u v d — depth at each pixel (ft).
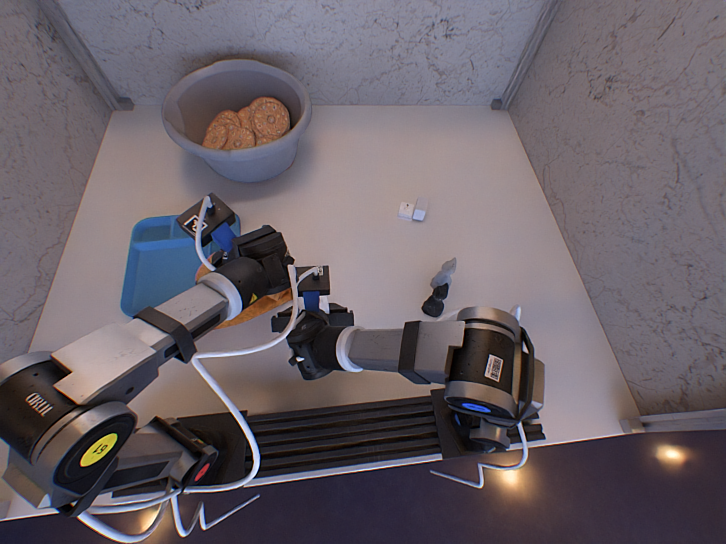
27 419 0.766
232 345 2.397
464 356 1.032
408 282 2.748
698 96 1.914
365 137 3.483
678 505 4.494
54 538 3.812
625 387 2.497
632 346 2.446
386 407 2.215
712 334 1.922
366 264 2.792
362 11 2.904
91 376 0.834
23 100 2.356
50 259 2.496
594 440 4.782
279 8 2.815
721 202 1.836
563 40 2.934
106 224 2.759
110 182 2.954
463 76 3.546
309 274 1.867
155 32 2.868
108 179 2.967
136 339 0.951
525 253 2.979
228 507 4.076
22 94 2.351
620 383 2.508
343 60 3.257
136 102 3.395
